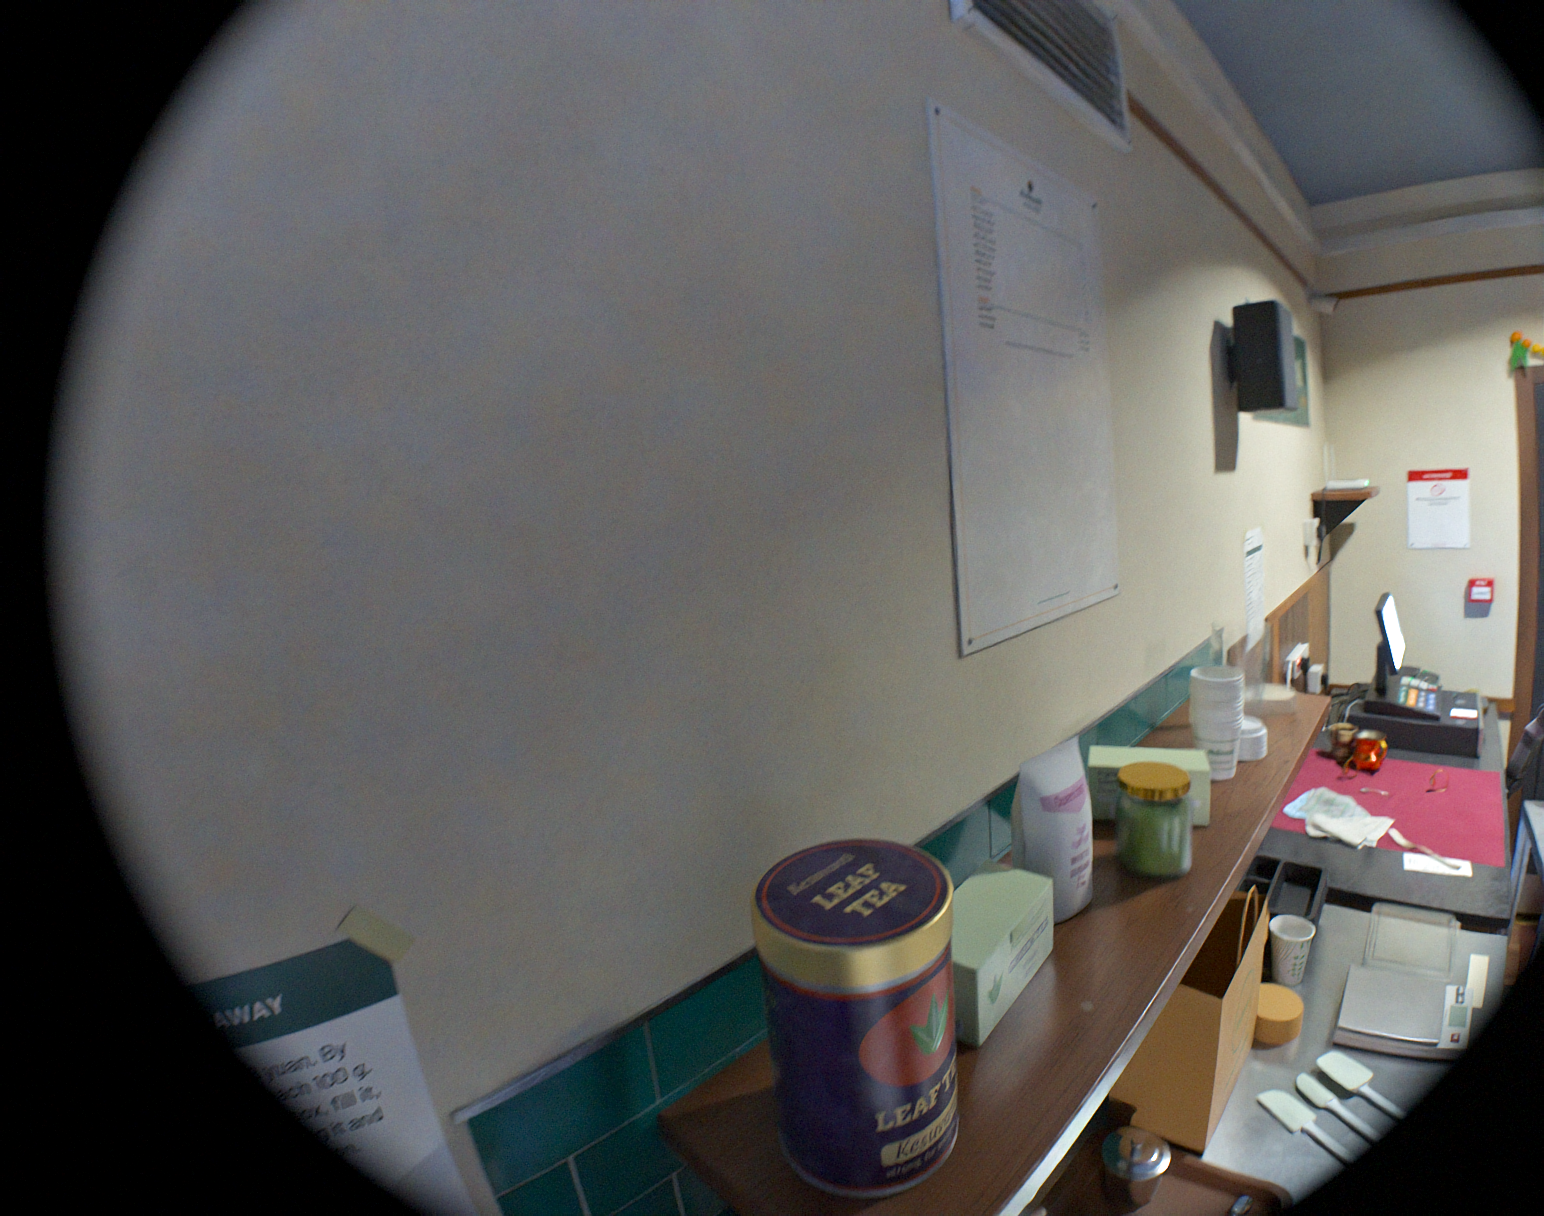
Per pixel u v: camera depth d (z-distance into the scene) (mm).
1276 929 1217
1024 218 859
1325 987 1141
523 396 417
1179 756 882
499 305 406
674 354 496
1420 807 1686
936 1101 409
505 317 408
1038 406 878
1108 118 1075
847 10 631
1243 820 839
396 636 364
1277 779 939
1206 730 961
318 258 333
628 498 469
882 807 660
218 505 303
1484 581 2325
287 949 314
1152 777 756
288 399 326
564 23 428
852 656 630
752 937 543
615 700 461
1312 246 2511
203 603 298
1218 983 1087
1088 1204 795
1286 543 2042
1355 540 2666
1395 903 1326
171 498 288
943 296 730
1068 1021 540
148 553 280
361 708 350
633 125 469
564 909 430
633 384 472
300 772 327
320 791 333
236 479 309
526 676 418
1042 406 886
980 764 785
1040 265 887
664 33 485
